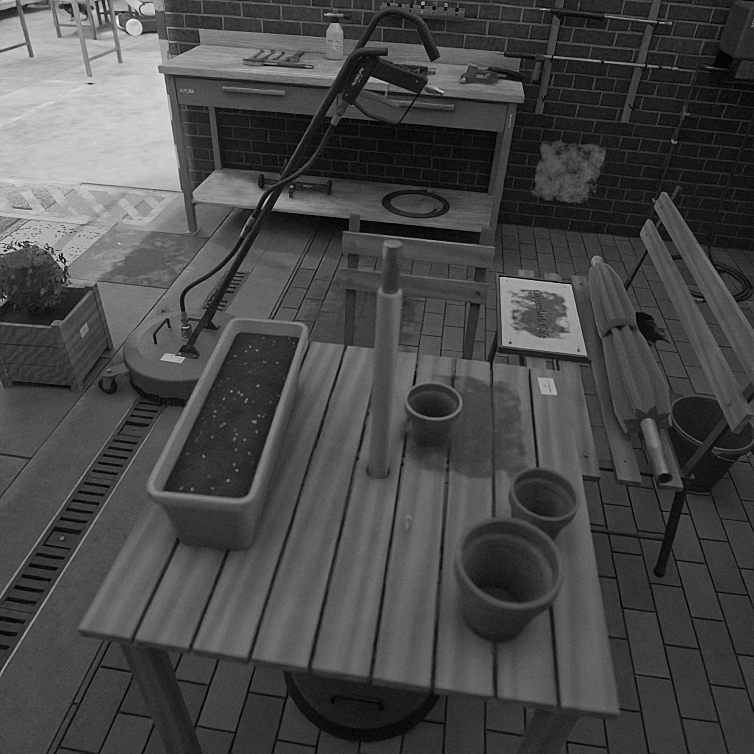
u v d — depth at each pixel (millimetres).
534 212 3814
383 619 939
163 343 2439
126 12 8865
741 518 2067
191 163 3914
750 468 2260
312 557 1021
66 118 5198
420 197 3639
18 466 2088
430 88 1729
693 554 1941
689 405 2204
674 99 3323
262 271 3243
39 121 5105
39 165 4306
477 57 3310
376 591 977
